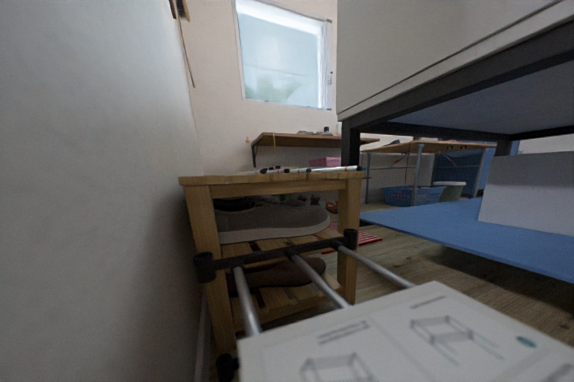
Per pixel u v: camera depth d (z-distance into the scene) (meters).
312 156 1.684
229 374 0.299
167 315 0.195
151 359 0.146
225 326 0.337
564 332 0.374
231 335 0.346
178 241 0.292
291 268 0.447
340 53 0.544
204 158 1.358
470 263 0.659
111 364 0.102
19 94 0.075
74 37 0.116
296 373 0.111
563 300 0.463
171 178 0.314
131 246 0.144
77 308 0.086
